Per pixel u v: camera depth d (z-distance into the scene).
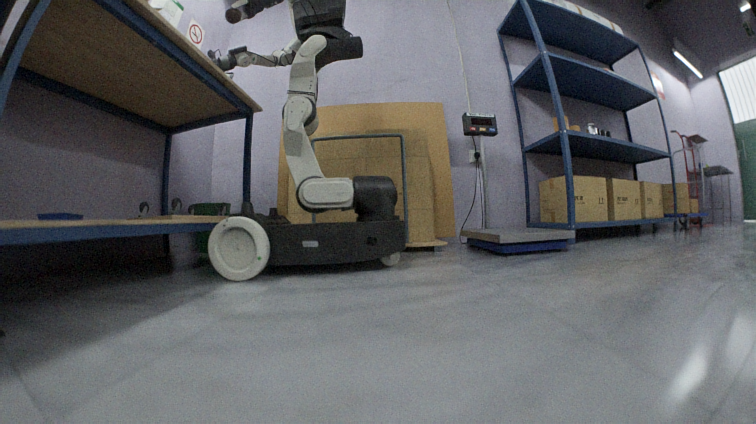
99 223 0.363
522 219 1.635
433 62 1.643
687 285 0.258
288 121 0.885
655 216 1.198
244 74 1.703
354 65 1.668
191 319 0.378
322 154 1.379
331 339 0.346
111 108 0.703
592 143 1.284
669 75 1.472
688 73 1.314
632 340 0.196
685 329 0.148
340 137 1.269
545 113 1.611
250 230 0.694
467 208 1.652
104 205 0.773
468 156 1.646
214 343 0.303
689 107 1.455
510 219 1.639
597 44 1.347
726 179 1.049
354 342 0.336
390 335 0.355
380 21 1.653
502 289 0.533
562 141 1.147
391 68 1.657
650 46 1.481
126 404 0.130
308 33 0.927
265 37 1.693
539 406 0.158
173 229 0.636
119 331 0.268
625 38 1.088
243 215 0.751
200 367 0.236
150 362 0.216
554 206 1.396
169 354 0.247
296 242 0.772
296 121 0.889
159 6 0.820
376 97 1.665
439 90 1.646
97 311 0.313
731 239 0.393
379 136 1.264
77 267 0.595
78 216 0.491
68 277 0.486
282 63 1.183
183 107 0.966
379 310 0.466
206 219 0.812
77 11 0.187
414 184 1.340
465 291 0.550
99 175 0.731
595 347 0.217
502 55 1.616
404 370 0.258
